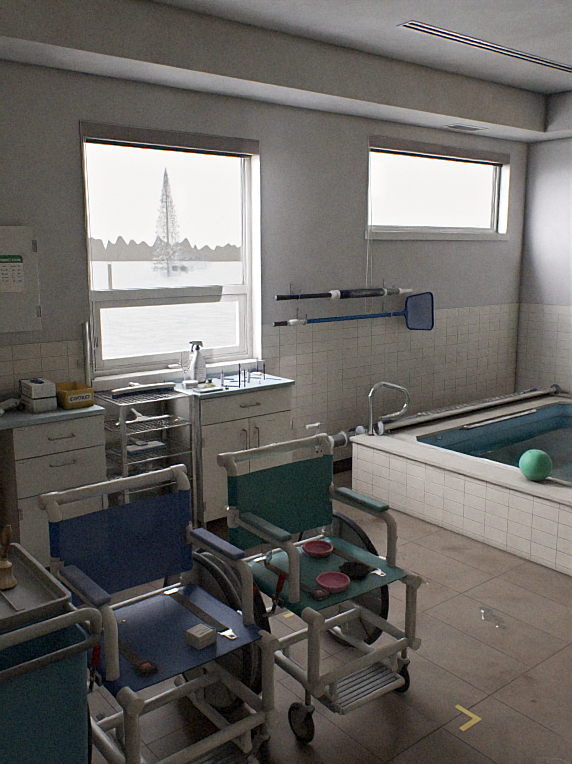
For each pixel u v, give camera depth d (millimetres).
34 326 3758
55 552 2294
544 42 4433
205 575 2645
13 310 3680
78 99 3929
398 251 5692
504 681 2904
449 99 5199
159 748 2521
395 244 5660
